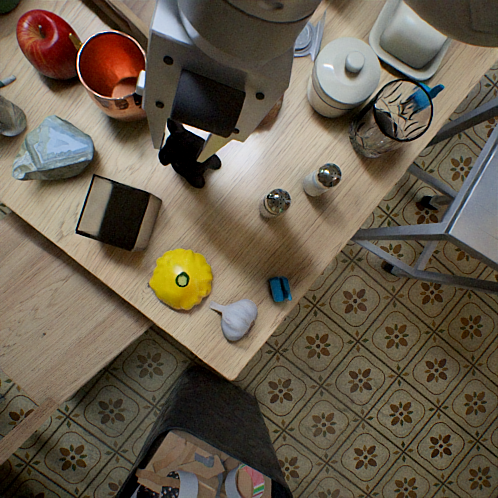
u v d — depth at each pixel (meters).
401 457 1.349
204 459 0.802
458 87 0.529
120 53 0.451
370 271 1.306
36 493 1.244
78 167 0.466
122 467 1.264
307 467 1.320
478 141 1.318
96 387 1.244
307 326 1.296
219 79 0.211
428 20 0.136
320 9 0.507
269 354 1.289
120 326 0.794
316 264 0.523
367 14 0.513
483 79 1.309
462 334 1.347
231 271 0.513
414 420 1.347
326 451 1.324
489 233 0.589
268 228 0.515
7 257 0.768
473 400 1.363
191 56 0.195
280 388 1.298
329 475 1.329
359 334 1.313
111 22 0.485
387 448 1.343
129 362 1.250
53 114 0.484
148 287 0.505
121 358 1.247
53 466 1.245
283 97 0.476
